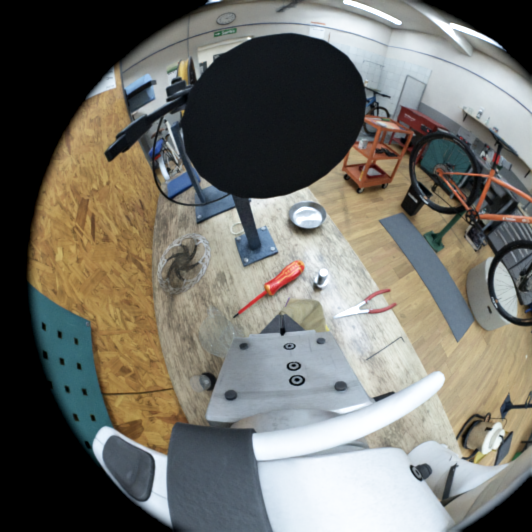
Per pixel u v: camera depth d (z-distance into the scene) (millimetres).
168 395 254
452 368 1190
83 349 74
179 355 325
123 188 272
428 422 305
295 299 408
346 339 393
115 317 194
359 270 472
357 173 1864
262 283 430
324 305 423
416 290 1485
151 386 216
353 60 1725
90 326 108
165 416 200
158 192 542
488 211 2042
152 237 451
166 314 360
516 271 1557
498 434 499
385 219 1804
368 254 1587
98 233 172
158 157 1009
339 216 1747
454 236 1884
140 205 383
